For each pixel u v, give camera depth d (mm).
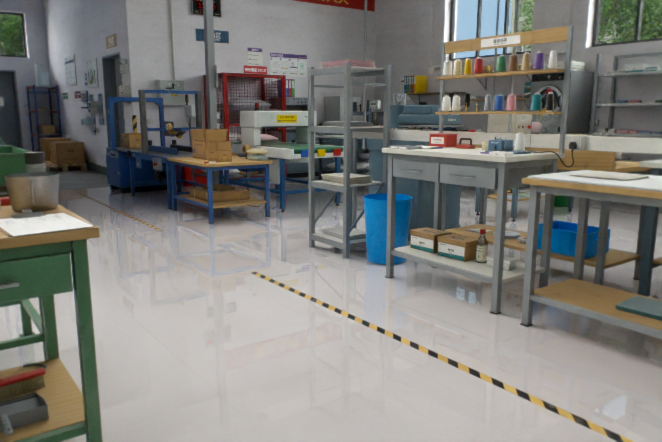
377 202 4240
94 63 10369
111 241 5119
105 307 3377
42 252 1617
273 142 7795
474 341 2878
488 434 2044
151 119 9124
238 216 6369
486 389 2377
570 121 7842
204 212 6624
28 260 1585
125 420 2135
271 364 2612
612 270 4186
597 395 2328
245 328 3049
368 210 4319
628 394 2336
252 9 9914
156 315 3244
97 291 3681
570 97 7756
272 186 8995
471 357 2689
